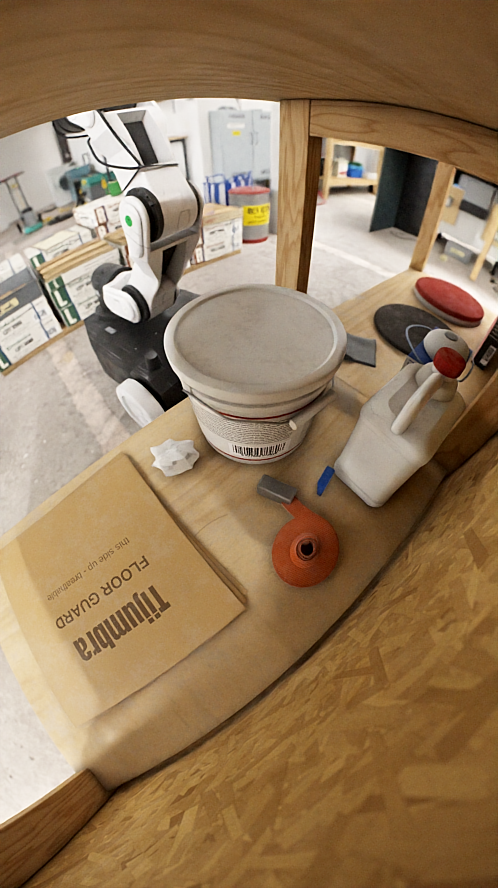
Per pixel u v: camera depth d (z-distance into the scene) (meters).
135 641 0.405
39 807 0.136
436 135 0.201
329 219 2.151
